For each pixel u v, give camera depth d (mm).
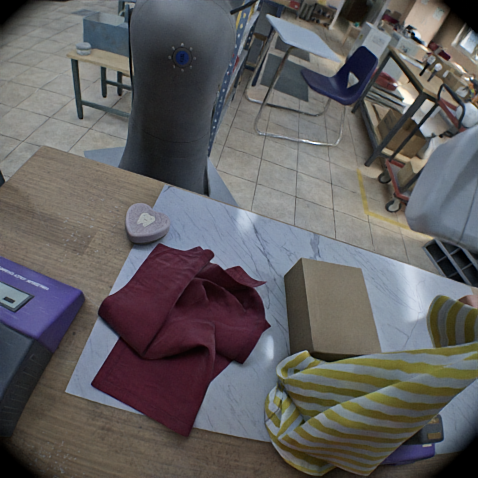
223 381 316
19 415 231
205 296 342
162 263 368
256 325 341
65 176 428
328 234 1811
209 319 342
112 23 1587
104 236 387
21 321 238
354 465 240
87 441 247
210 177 761
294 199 1924
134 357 303
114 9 3292
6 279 273
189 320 333
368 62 2030
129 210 385
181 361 308
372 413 204
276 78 1909
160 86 389
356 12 7456
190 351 315
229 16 367
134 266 369
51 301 274
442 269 1947
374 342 332
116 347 304
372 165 2542
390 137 2226
